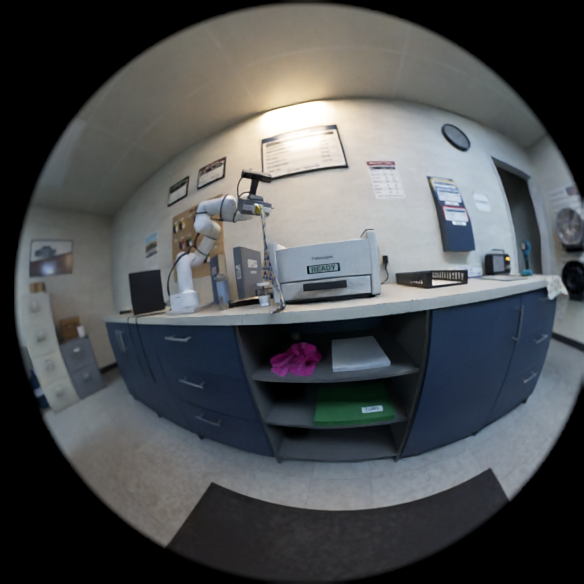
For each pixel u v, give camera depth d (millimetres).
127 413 726
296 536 191
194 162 1085
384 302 438
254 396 583
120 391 976
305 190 971
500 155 540
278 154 951
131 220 1333
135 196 1294
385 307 436
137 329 648
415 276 656
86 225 974
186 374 623
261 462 640
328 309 464
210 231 704
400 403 596
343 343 777
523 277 421
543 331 279
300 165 939
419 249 893
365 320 980
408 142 785
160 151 934
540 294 282
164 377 675
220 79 451
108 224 1406
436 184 783
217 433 657
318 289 535
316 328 1037
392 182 865
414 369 478
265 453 614
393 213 896
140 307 788
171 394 688
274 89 680
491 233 743
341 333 969
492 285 404
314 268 556
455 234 763
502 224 698
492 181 653
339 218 959
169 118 611
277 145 942
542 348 279
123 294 1493
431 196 825
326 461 581
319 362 658
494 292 354
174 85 322
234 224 1077
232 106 768
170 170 1145
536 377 288
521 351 334
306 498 408
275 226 1031
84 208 827
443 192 763
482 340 388
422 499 244
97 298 1300
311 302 599
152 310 857
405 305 425
